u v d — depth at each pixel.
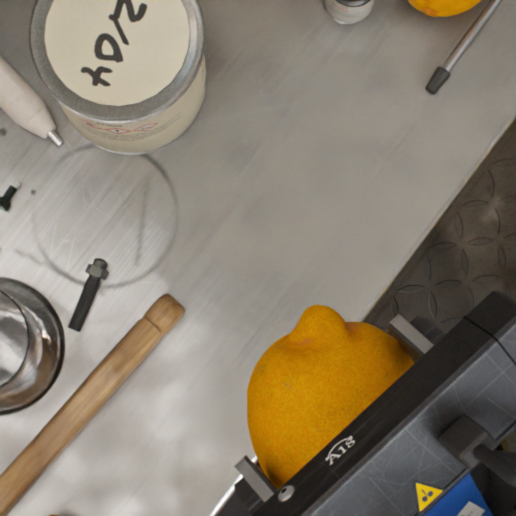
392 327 0.584
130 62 0.843
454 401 0.456
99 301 0.944
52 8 0.846
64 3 0.847
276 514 0.461
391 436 0.453
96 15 0.846
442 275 1.853
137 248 0.948
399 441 0.454
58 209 0.951
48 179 0.953
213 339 0.941
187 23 0.846
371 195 0.953
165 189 0.953
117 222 0.950
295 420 0.574
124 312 0.943
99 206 0.951
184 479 0.930
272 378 0.583
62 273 0.946
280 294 0.945
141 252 0.948
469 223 1.861
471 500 0.478
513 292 1.850
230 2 0.968
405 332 0.579
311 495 0.456
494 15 0.968
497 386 0.459
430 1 0.922
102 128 0.878
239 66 0.963
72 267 0.946
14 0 0.967
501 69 0.964
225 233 0.949
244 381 0.938
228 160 0.955
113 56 0.843
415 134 0.958
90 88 0.841
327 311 0.592
